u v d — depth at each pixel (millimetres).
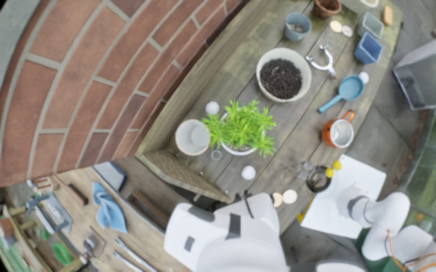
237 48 662
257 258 132
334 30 616
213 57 533
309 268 111
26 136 182
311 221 807
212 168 679
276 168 657
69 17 154
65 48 181
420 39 1268
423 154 1317
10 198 2019
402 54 1327
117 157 535
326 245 1463
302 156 647
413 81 1205
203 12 428
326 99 634
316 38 630
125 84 370
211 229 174
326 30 624
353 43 613
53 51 164
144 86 442
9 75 113
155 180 1289
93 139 373
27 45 120
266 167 661
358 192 703
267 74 630
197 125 656
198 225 179
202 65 507
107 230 737
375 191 768
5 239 850
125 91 385
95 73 273
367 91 613
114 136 452
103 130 397
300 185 649
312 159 643
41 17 116
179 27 399
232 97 667
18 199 1957
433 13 1174
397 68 1256
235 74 664
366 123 1411
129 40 292
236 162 670
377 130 1398
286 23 569
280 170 656
